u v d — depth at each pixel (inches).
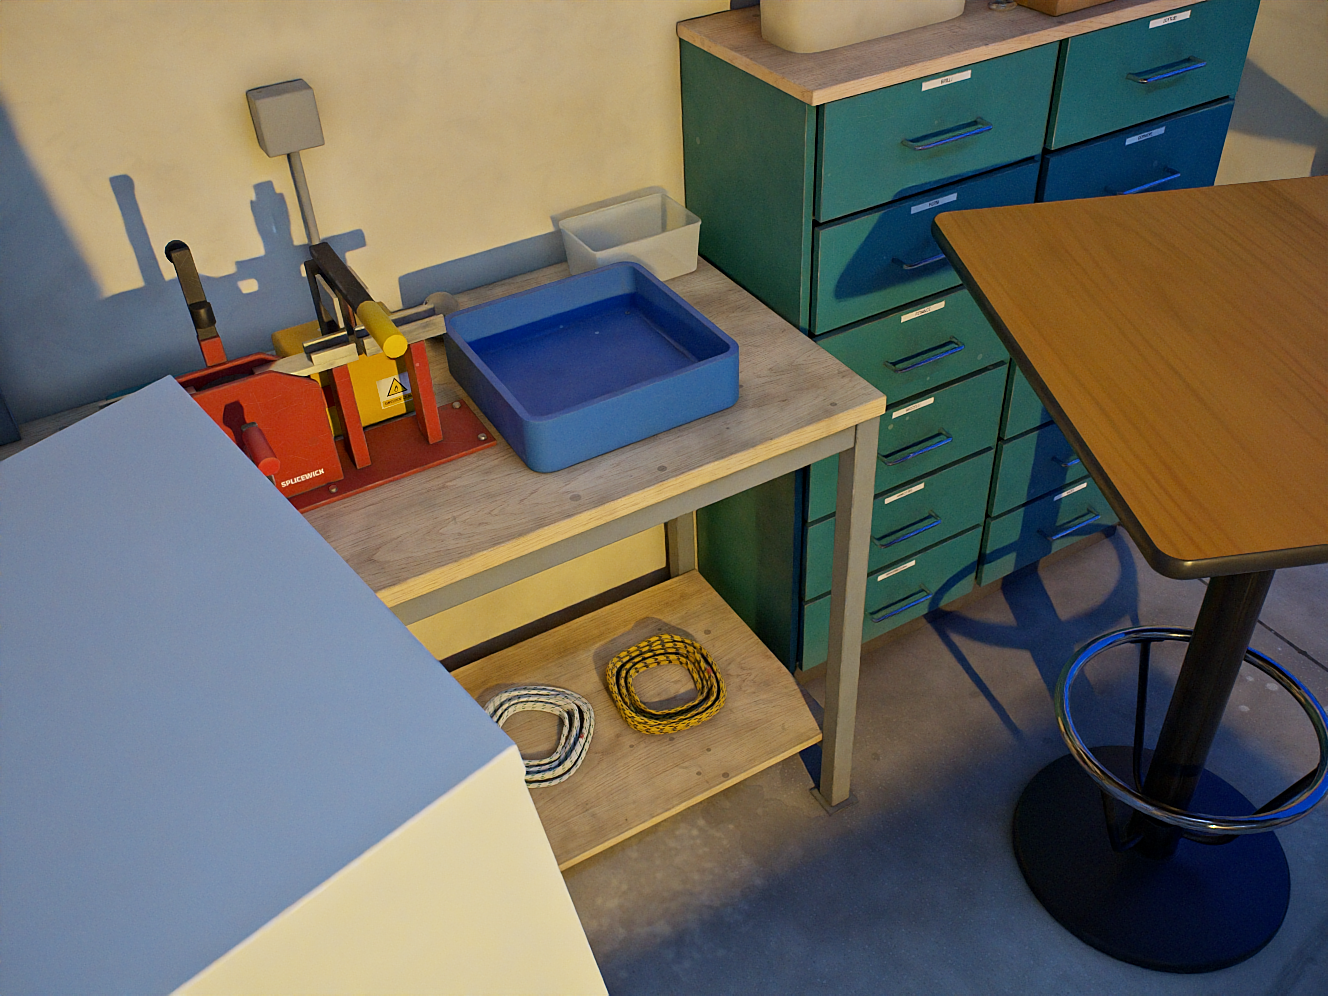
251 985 22.21
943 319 79.72
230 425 56.63
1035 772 89.27
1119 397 52.97
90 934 22.16
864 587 74.85
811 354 69.23
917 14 71.12
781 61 68.14
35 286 63.84
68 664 27.25
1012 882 82.20
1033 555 101.28
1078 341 56.65
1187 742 74.16
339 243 71.10
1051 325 57.86
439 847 23.90
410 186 71.44
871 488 69.94
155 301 67.46
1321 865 82.23
